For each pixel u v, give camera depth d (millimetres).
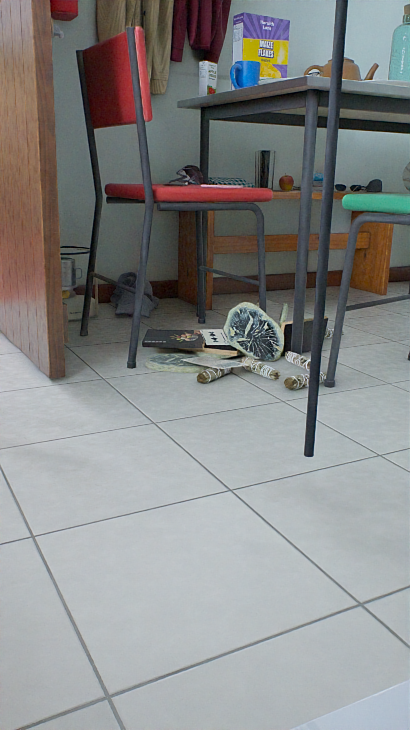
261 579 842
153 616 766
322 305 376
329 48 2769
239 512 1007
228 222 2757
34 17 1373
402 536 952
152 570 855
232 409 1446
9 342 1952
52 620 755
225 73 2576
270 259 2907
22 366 1719
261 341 1814
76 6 2160
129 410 1424
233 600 799
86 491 1060
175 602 792
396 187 3144
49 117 1440
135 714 628
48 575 838
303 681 674
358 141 2967
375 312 2525
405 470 1167
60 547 901
